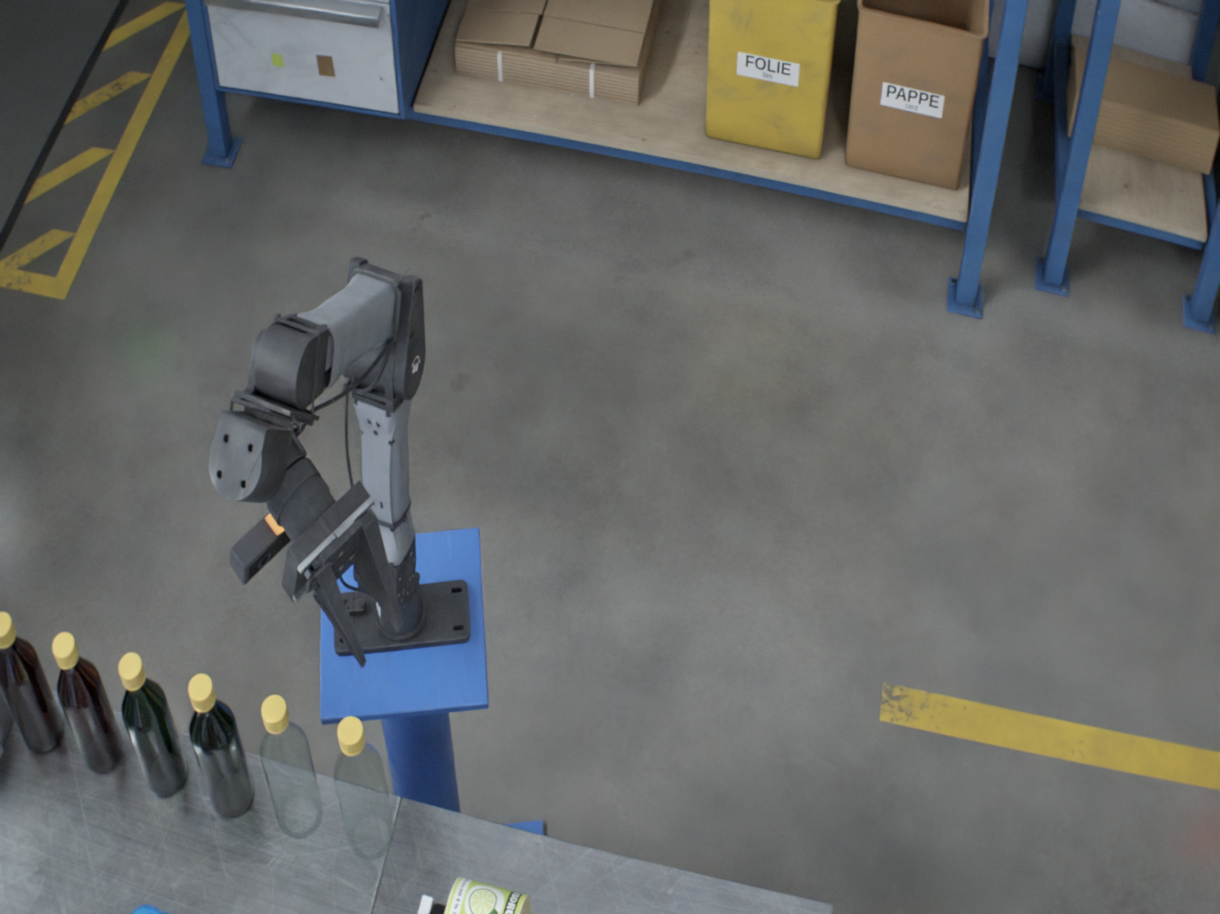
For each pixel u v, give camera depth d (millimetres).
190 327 3444
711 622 3039
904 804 2827
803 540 3138
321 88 3509
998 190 3666
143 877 1815
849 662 2988
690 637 3021
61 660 1752
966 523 3157
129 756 1902
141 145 3764
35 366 3390
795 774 2864
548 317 3450
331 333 1586
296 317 1591
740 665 2988
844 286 3498
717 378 3358
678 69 3612
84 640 3013
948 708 2930
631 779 2862
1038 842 2777
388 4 3317
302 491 1539
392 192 3658
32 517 3171
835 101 3557
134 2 4071
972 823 2802
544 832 2807
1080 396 3332
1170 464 3233
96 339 3430
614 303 3471
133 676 1738
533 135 3548
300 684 2967
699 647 3009
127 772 1890
